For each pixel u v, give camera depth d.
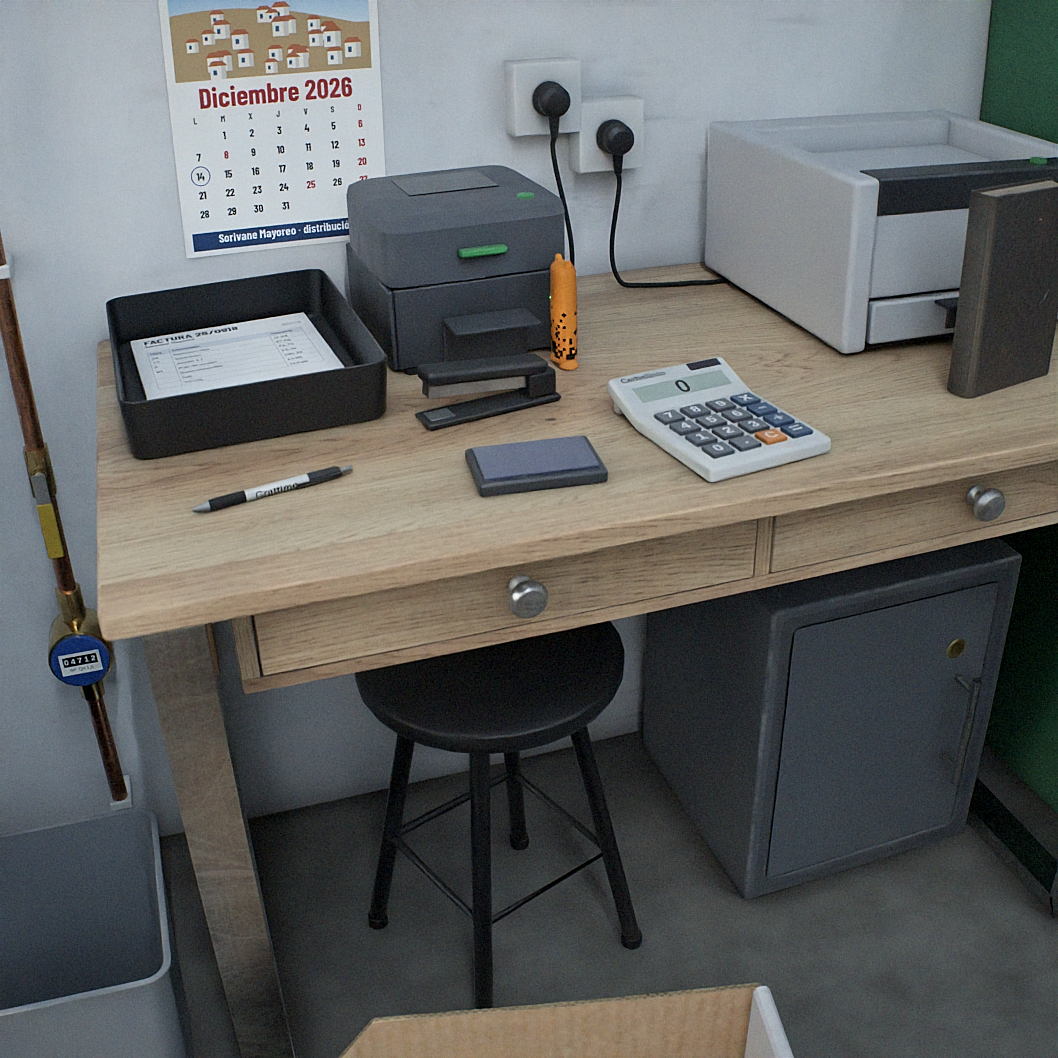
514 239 1.218
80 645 1.433
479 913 1.331
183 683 0.932
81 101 1.248
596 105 1.395
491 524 0.955
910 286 1.239
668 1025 1.108
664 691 1.743
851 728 1.493
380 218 1.187
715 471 1.000
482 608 1.018
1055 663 1.648
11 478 1.408
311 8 1.280
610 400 1.167
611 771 1.824
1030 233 1.104
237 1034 1.124
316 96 1.325
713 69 1.459
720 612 1.503
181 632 0.912
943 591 1.433
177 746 0.956
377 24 1.310
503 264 1.226
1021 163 1.237
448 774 1.824
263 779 1.720
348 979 1.478
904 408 1.137
